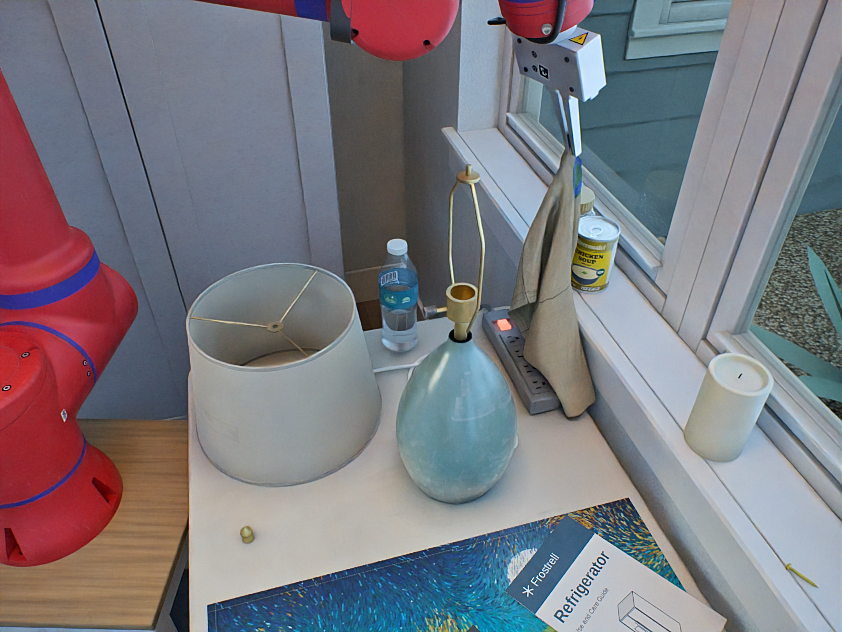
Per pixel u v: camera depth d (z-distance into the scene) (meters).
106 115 1.233
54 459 0.889
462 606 0.783
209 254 1.477
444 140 1.622
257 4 0.557
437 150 1.699
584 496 0.903
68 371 0.914
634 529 0.863
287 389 0.834
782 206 0.743
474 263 1.557
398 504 0.893
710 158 0.835
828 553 0.697
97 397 1.636
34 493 0.886
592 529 0.863
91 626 0.878
